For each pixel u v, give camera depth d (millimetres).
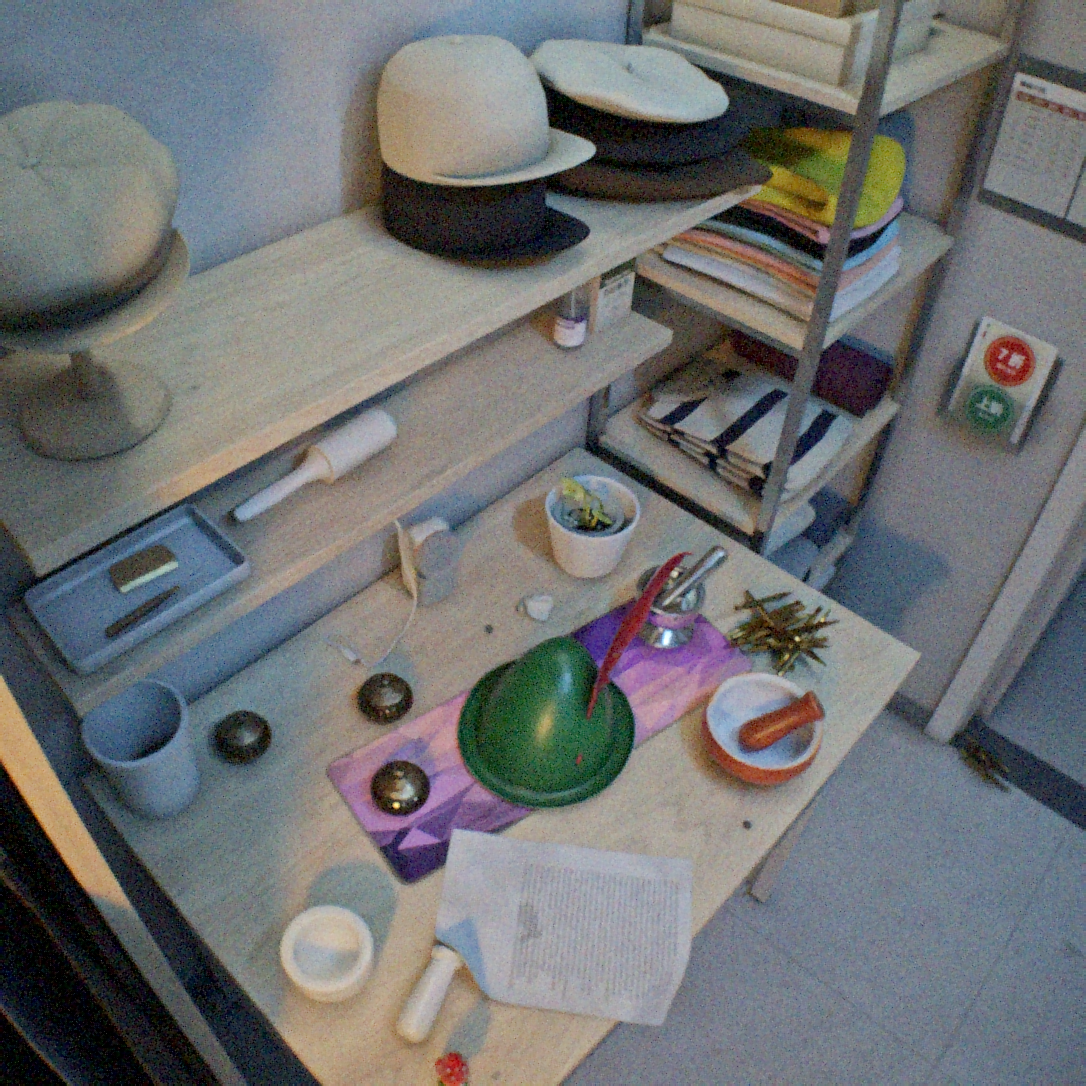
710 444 1655
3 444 765
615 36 1297
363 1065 927
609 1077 1598
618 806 1185
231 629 1295
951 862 1923
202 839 1134
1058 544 1733
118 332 613
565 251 1033
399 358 870
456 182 946
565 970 1015
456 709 1298
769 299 1400
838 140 1432
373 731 1270
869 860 1937
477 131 930
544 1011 978
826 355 1803
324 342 888
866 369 1760
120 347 879
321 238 1050
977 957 1750
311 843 1137
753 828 1157
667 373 1890
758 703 1277
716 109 1058
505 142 942
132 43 816
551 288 988
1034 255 1554
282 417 799
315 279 979
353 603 1449
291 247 1033
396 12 1013
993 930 1793
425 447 1225
